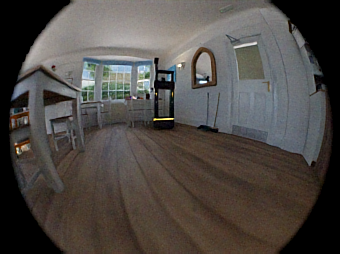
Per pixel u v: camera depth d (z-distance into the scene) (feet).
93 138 4.220
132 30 4.763
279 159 1.765
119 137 4.610
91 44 4.586
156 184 1.644
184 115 9.160
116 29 4.052
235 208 0.918
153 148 3.390
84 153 2.477
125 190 1.393
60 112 5.058
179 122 9.887
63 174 1.187
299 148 1.481
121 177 1.731
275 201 0.637
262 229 0.349
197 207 1.104
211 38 4.665
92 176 1.536
